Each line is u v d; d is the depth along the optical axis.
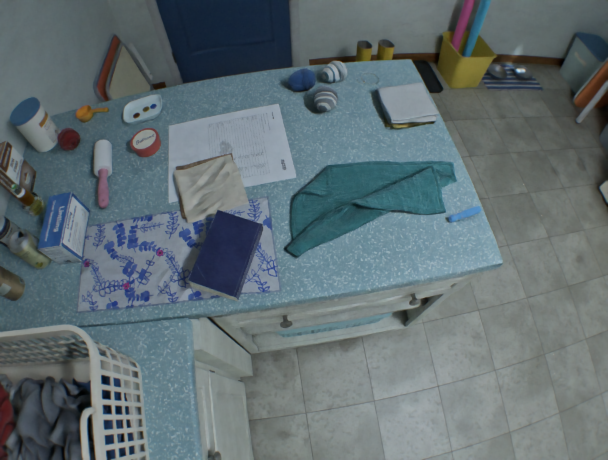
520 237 1.791
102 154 0.888
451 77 2.251
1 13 0.828
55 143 0.977
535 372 1.466
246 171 0.904
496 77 2.326
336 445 1.377
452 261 0.783
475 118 2.189
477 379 1.474
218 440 0.839
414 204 0.829
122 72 1.777
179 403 0.657
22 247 0.694
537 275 1.688
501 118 2.195
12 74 0.924
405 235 0.815
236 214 0.848
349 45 2.285
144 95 1.058
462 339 1.562
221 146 0.945
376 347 1.564
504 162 2.023
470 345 1.547
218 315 0.771
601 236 1.779
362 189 0.869
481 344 1.546
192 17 1.929
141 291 0.764
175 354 0.702
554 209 1.868
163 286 0.769
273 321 0.906
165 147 0.951
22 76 0.980
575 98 2.209
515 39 2.297
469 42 2.159
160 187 0.890
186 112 1.011
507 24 2.172
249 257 0.765
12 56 0.915
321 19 2.074
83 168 0.932
